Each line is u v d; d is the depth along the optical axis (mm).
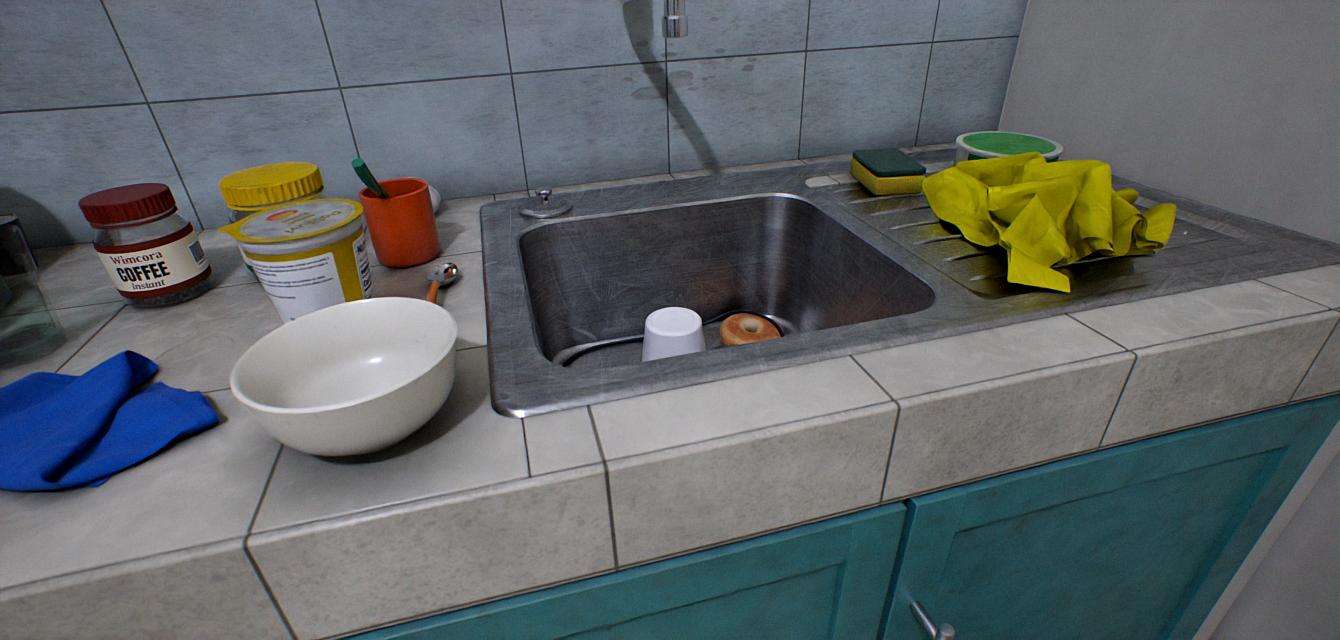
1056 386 472
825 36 890
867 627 563
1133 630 741
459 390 473
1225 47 716
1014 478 513
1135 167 837
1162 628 760
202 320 586
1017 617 649
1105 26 846
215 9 696
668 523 433
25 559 349
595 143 880
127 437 431
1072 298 553
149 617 358
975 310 542
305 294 484
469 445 418
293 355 438
